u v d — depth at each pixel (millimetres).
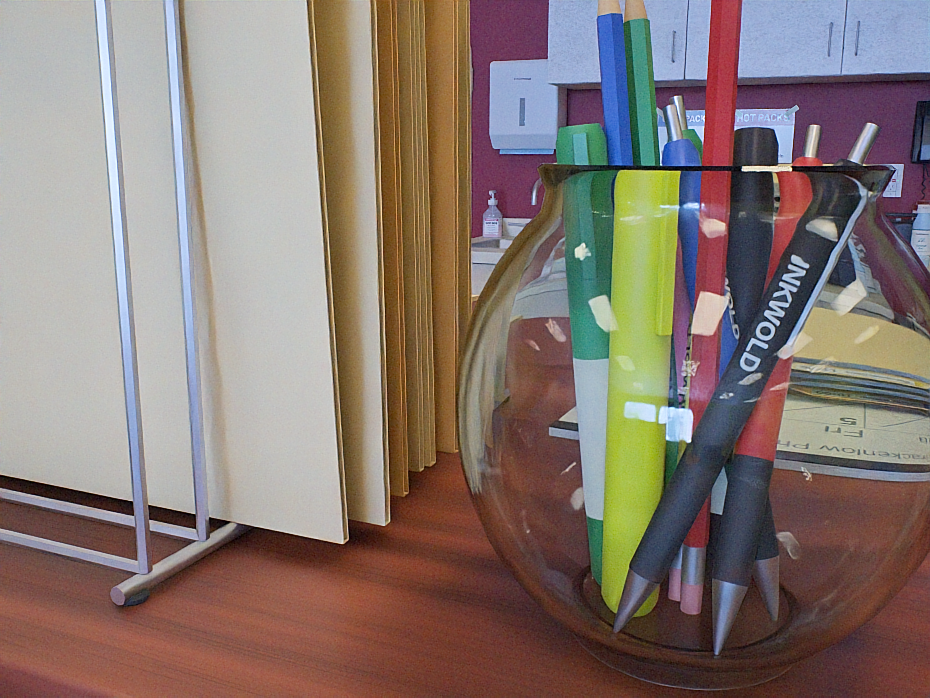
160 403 321
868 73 2918
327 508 302
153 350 316
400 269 328
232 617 269
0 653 250
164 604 277
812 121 3313
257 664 245
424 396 371
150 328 314
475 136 3862
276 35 264
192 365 293
